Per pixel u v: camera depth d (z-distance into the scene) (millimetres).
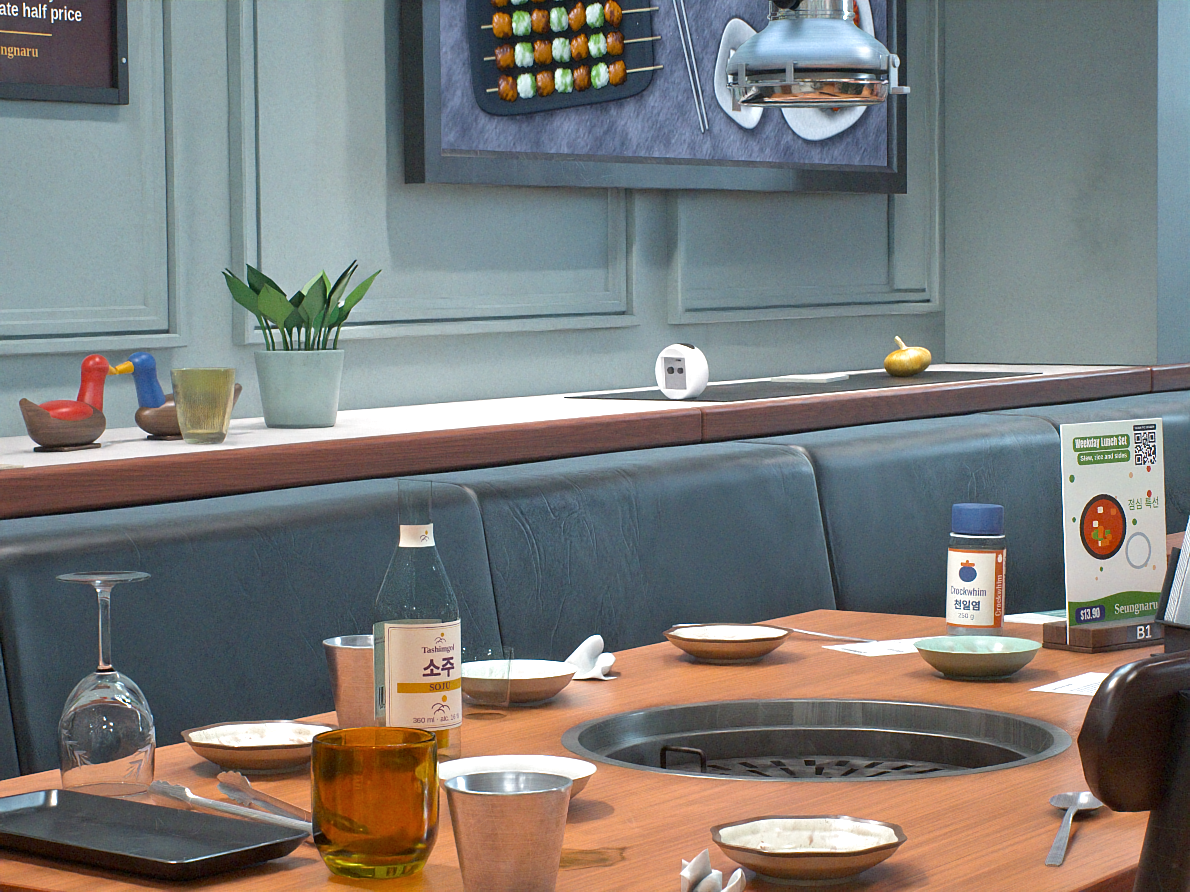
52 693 3116
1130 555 2878
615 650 3972
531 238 5072
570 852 1890
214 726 2261
